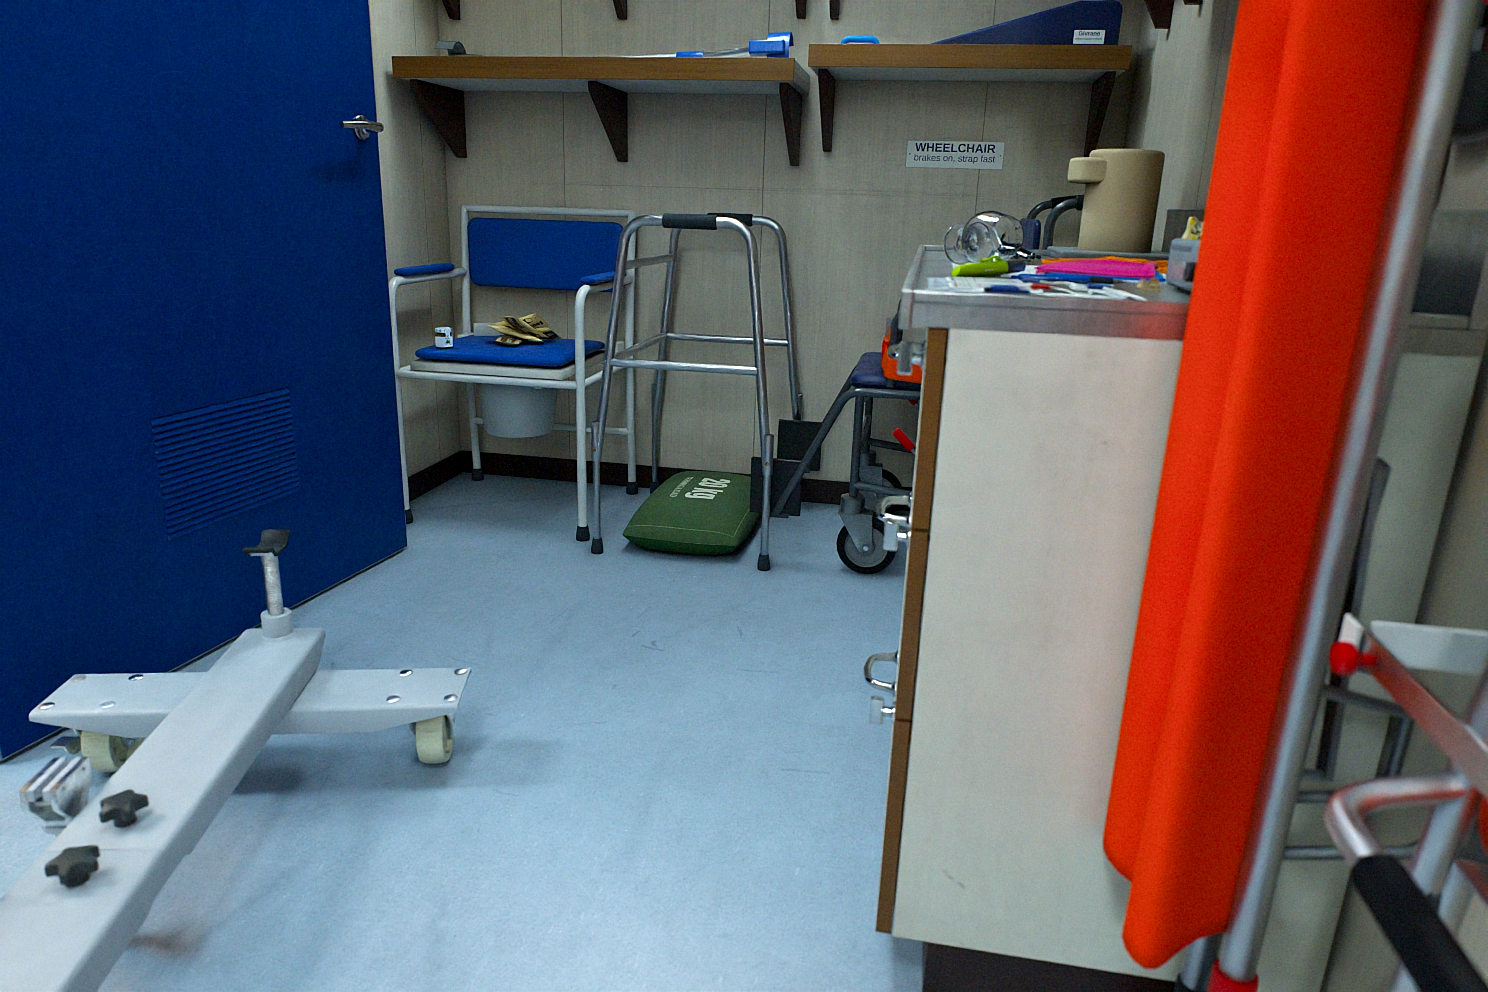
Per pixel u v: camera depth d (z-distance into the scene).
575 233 2.799
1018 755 1.012
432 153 2.834
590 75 2.447
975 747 1.019
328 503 2.170
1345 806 0.627
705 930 1.218
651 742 1.637
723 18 2.651
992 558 0.958
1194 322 0.823
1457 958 0.494
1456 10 0.639
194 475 1.801
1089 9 2.264
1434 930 0.513
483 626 2.056
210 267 1.785
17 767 1.507
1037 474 0.926
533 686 1.812
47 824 1.099
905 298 0.904
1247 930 0.851
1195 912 0.857
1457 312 0.841
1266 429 0.716
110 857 1.015
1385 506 0.874
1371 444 0.723
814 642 2.032
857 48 2.361
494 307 3.013
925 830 1.058
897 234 2.722
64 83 1.481
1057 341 0.889
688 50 2.692
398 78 2.622
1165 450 0.873
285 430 2.013
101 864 1.004
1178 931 0.845
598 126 2.797
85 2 1.497
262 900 1.243
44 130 1.459
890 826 1.067
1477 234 0.820
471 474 3.168
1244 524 0.734
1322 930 1.001
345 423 2.195
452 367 2.527
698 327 2.907
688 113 2.739
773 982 1.140
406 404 2.811
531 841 1.376
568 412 3.064
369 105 2.151
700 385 2.956
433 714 1.439
